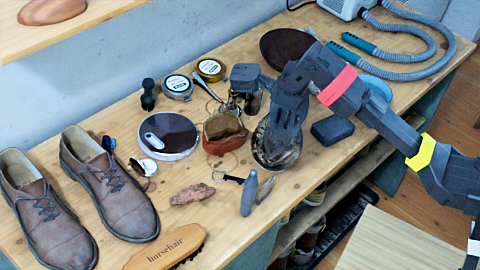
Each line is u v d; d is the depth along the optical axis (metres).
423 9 2.586
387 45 1.723
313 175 1.330
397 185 2.251
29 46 0.915
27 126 1.261
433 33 1.799
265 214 1.236
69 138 1.252
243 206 1.194
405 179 2.379
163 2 1.367
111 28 1.285
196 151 1.334
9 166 1.198
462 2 2.889
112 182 1.158
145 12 1.339
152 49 1.436
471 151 2.546
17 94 1.187
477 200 0.894
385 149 1.879
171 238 1.112
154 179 1.262
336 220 2.182
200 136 1.368
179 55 1.536
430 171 0.915
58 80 1.253
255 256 1.291
